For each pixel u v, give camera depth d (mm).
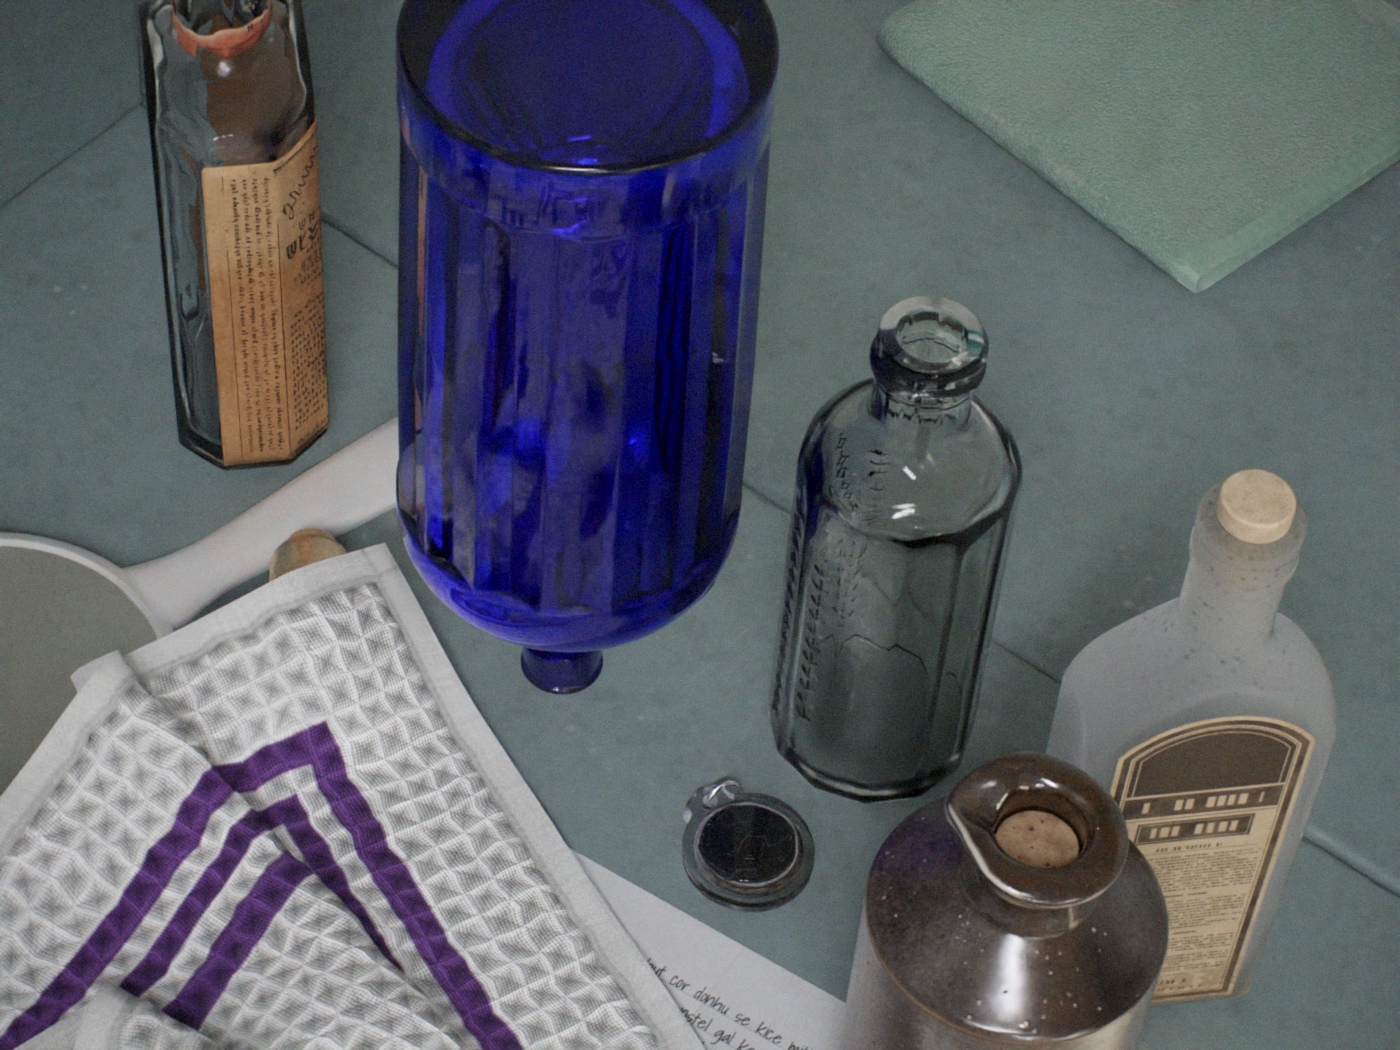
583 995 863
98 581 934
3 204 1043
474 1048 850
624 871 893
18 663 914
